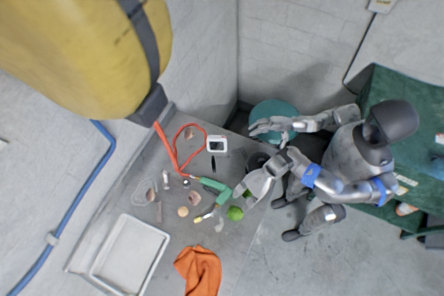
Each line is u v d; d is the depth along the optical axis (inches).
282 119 36.96
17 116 18.64
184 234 34.48
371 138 27.07
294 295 61.24
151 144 39.83
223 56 55.94
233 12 51.38
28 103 19.07
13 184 20.41
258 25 54.30
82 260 33.41
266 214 70.17
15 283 25.06
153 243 34.04
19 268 24.54
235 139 40.57
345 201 26.37
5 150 18.81
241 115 84.94
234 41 58.67
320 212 43.45
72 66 9.02
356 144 29.48
